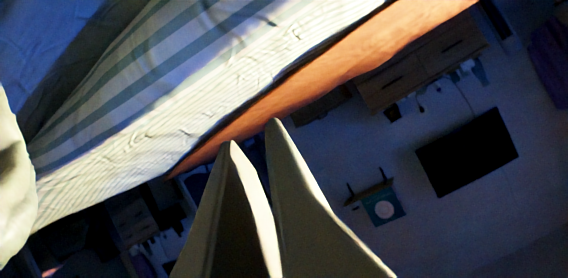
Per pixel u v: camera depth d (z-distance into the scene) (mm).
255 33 222
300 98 834
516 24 1874
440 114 2265
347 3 362
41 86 276
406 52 1886
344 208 2740
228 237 52
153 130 437
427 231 2445
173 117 436
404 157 2443
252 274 54
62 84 302
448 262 2395
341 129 2635
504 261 2098
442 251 2408
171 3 208
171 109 395
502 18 1679
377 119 2490
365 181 2618
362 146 2581
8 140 89
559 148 1855
